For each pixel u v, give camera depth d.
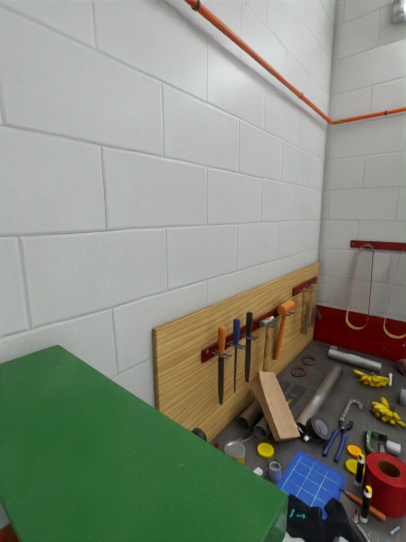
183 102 0.837
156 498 0.277
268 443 1.150
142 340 0.831
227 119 1.011
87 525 0.252
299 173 1.577
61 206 0.604
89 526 0.251
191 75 0.848
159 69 0.755
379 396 1.438
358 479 0.952
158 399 0.889
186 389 0.989
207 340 1.049
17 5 0.499
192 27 0.827
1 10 0.483
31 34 0.522
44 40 0.539
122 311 0.763
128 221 0.742
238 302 1.188
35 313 0.590
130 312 0.784
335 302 1.988
